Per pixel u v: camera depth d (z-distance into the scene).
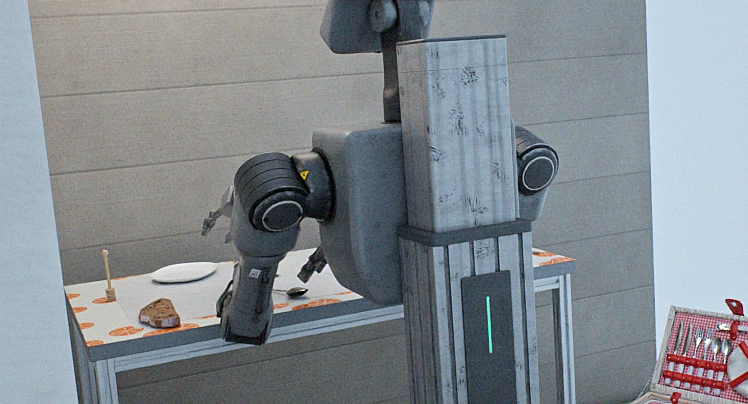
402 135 1.297
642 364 2.962
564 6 2.703
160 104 2.267
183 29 2.271
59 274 0.252
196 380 2.377
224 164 2.347
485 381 1.276
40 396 0.253
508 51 2.644
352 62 2.457
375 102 2.495
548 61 2.701
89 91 2.198
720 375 2.464
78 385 2.259
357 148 1.292
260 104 2.368
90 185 2.221
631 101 2.836
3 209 0.244
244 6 2.325
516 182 1.411
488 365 1.275
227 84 2.329
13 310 0.248
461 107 1.235
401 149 1.320
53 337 0.253
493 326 1.272
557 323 2.006
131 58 2.228
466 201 1.253
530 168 1.493
